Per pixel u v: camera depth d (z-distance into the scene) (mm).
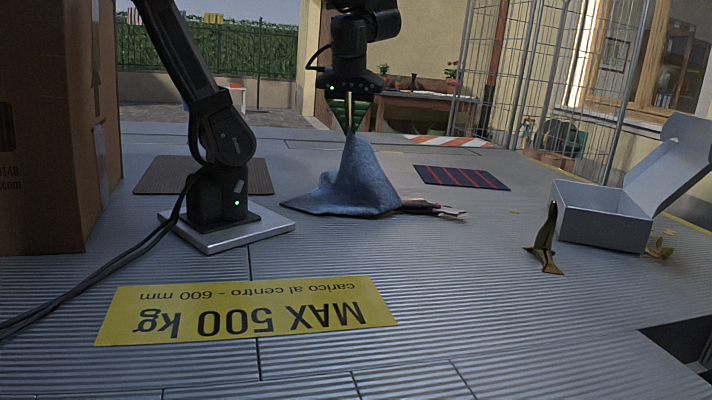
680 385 387
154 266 519
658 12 3164
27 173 473
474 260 629
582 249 710
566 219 726
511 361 412
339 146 1347
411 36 4594
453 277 571
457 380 380
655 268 659
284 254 587
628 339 461
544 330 468
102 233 590
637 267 657
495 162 1340
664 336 508
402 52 4629
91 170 587
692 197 2729
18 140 458
